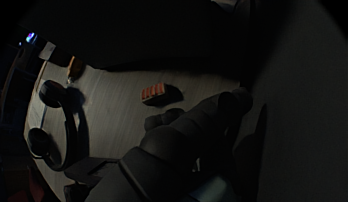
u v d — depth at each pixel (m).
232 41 0.174
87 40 0.117
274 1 0.054
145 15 0.092
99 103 0.216
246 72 0.243
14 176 0.640
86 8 0.063
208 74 0.179
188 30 0.114
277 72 0.067
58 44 0.102
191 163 0.050
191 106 0.181
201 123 0.054
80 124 0.224
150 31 0.118
